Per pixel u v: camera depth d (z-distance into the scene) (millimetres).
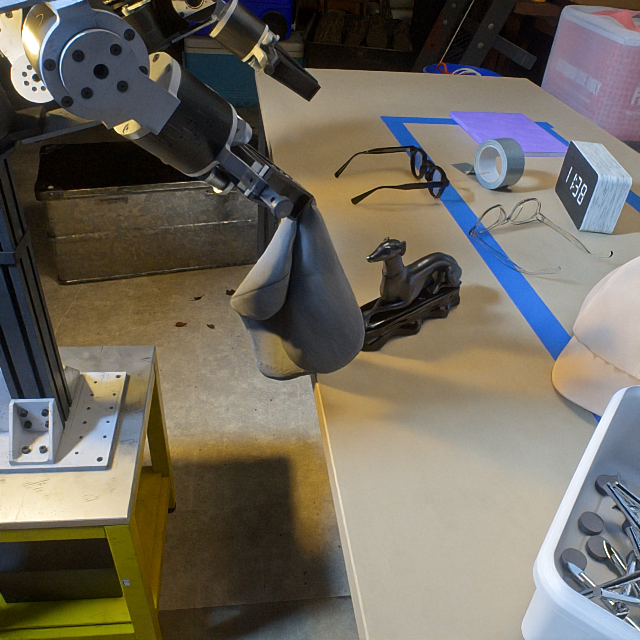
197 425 1538
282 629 1131
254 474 1426
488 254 776
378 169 982
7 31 662
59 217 1851
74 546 969
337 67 3096
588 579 395
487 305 680
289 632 1128
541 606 345
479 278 726
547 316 670
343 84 1389
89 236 1914
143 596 901
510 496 465
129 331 1828
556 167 1054
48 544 968
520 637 374
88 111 312
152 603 960
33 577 939
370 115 1213
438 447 501
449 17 2759
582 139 1195
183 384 1657
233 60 3472
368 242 779
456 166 1018
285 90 1315
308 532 1308
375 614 381
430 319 650
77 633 964
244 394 1643
